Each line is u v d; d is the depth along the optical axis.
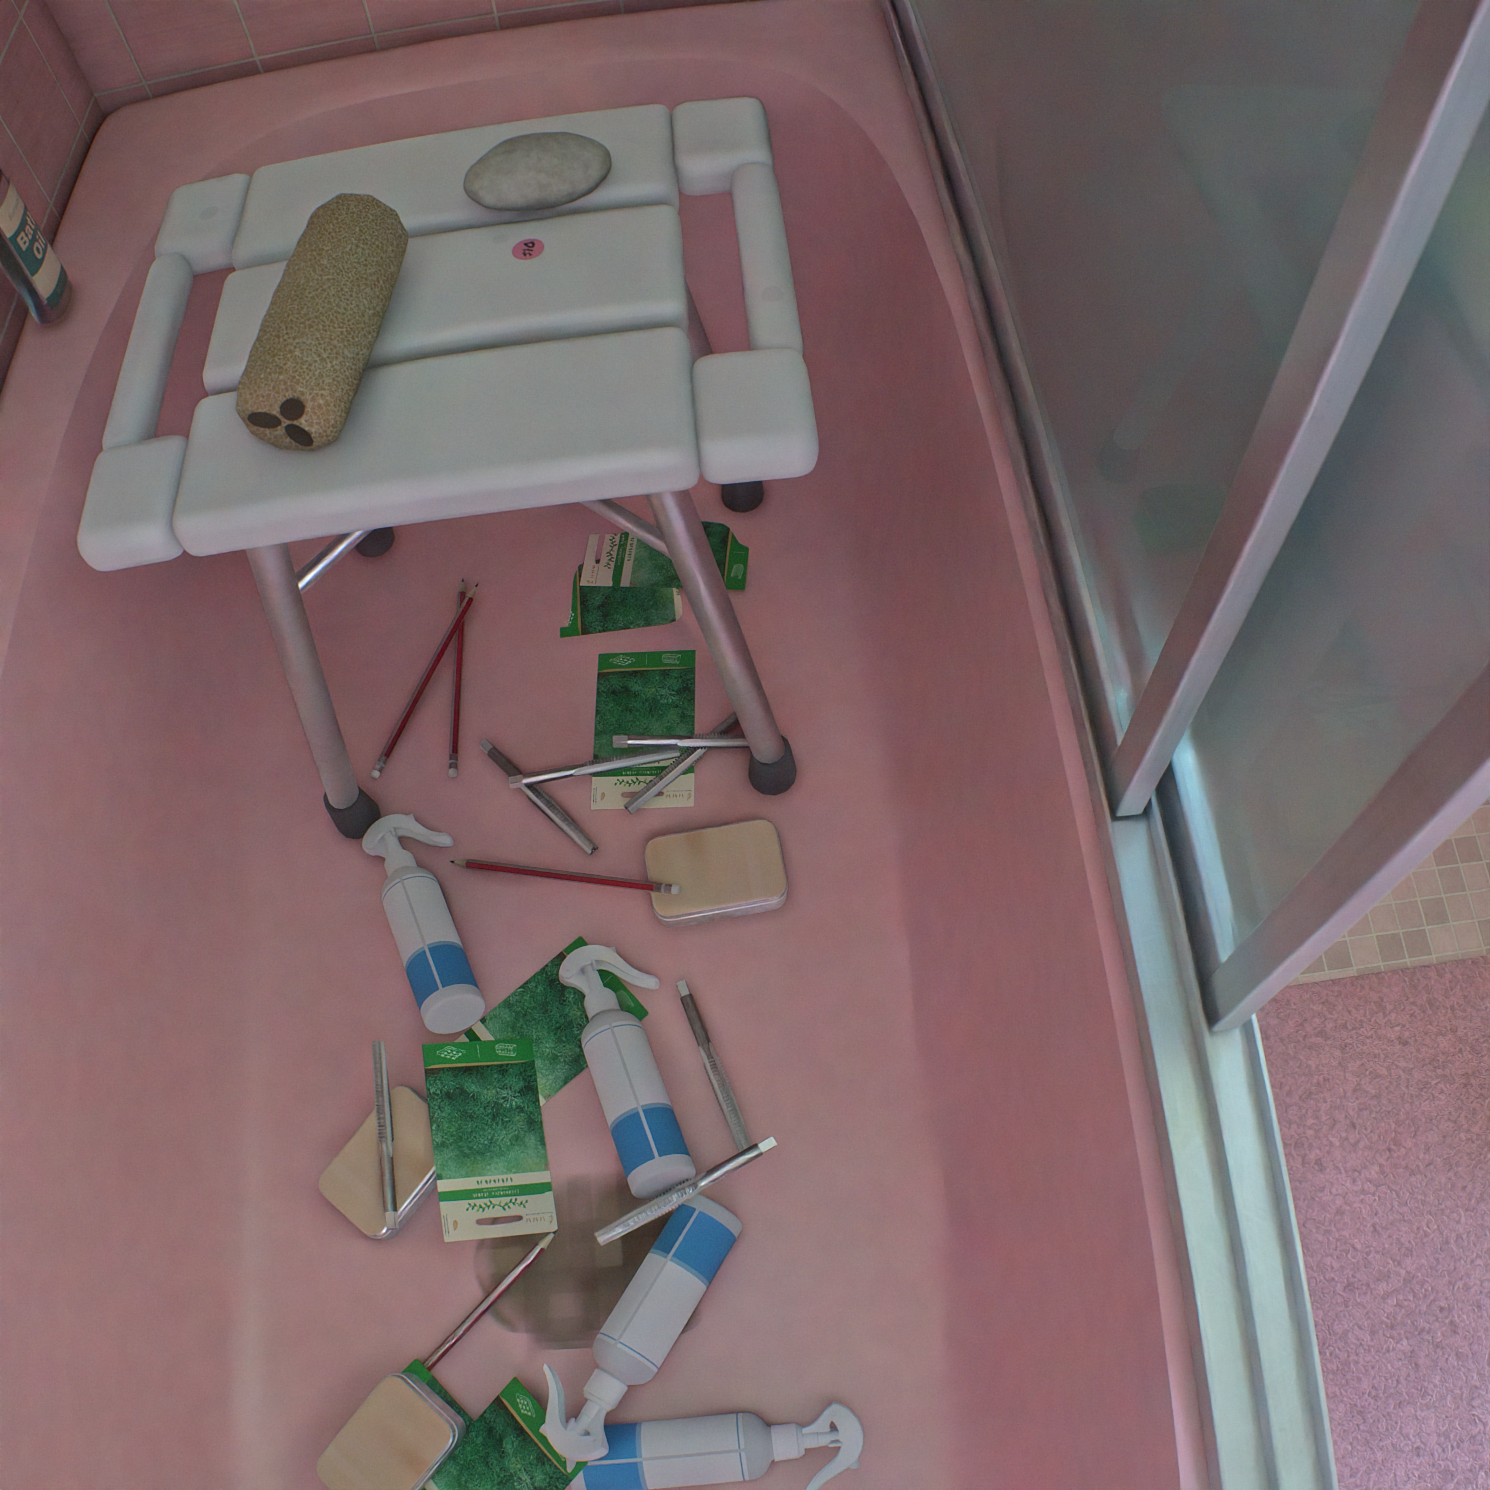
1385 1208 0.934
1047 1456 0.685
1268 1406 0.493
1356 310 0.308
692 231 1.042
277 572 0.692
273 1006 0.901
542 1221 0.837
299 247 0.599
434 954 0.859
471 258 0.663
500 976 0.914
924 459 0.888
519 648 1.026
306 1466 0.768
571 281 0.651
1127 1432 0.569
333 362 0.572
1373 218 0.286
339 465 0.604
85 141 0.911
